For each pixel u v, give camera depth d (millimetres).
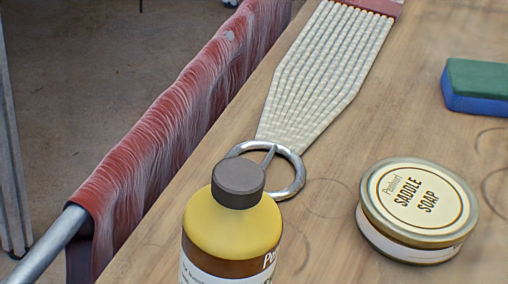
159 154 889
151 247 653
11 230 1569
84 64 2206
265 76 855
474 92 804
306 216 693
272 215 479
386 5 967
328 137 780
